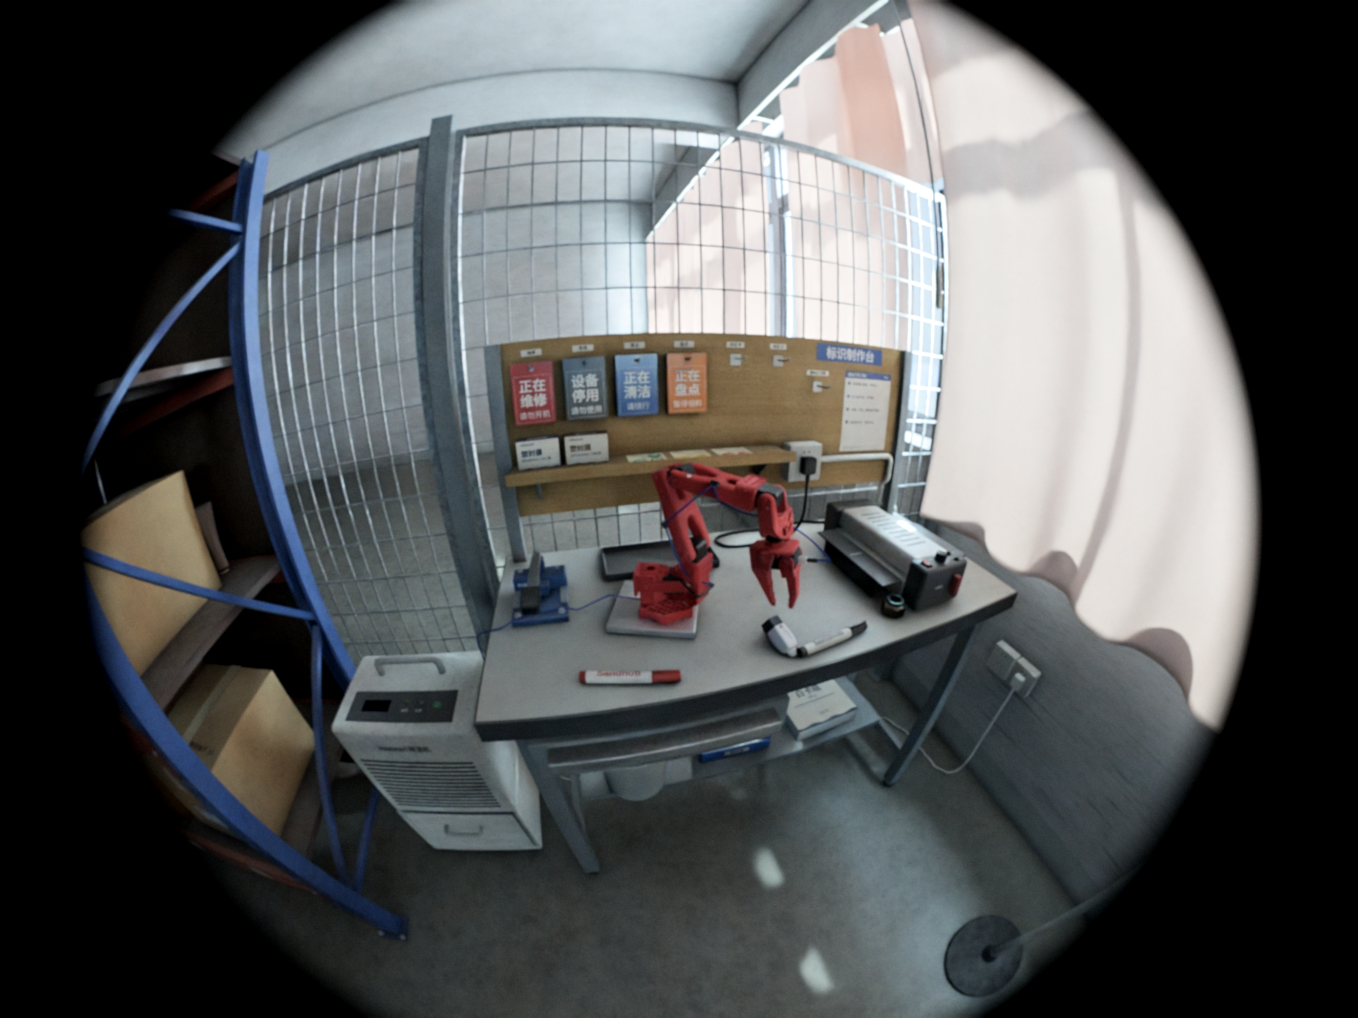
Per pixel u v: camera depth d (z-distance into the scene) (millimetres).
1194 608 300
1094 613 510
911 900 638
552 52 1238
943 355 973
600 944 625
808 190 1311
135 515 288
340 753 724
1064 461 610
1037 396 620
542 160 2788
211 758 354
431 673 765
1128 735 448
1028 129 351
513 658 586
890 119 750
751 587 766
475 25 828
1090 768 534
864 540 802
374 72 892
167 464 499
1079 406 553
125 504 261
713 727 575
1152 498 373
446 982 435
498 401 726
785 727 1091
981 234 650
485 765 684
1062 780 613
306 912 450
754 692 544
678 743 549
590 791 906
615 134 1856
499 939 596
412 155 1557
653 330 4415
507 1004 422
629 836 943
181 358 432
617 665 580
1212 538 266
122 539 250
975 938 446
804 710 1089
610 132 1823
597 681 538
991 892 563
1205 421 250
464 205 3506
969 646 762
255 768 460
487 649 601
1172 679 362
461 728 642
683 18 1016
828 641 589
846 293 1292
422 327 676
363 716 618
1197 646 276
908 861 755
